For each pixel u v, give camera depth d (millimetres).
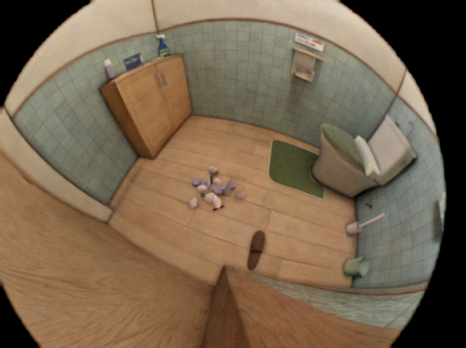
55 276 87
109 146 837
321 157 833
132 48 470
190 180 1064
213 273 756
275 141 1226
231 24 418
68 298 76
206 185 986
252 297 149
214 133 1314
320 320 65
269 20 290
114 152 911
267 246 812
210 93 1164
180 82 1004
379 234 461
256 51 614
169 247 839
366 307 65
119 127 855
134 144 1051
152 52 663
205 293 517
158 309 235
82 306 89
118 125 836
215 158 1154
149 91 747
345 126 783
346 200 905
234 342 56
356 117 621
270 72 753
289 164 1088
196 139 1284
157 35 490
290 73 679
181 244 847
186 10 291
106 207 881
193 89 1163
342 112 693
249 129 1331
